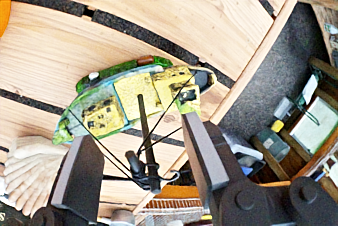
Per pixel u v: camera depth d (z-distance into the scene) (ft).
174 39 0.378
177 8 0.327
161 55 0.398
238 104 4.209
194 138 0.172
